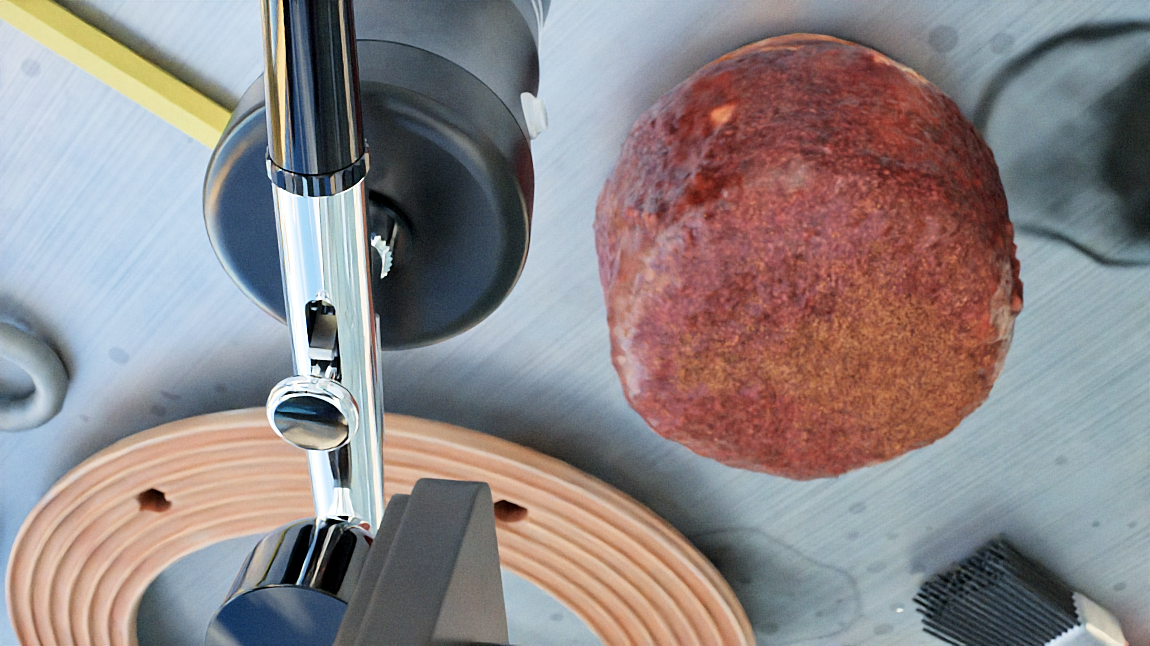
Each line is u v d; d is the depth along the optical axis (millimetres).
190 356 367
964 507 391
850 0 285
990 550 399
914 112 267
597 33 294
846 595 421
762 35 292
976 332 267
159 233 338
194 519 383
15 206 335
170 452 364
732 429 288
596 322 350
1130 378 353
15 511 418
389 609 90
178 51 302
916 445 291
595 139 313
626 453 382
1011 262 272
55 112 315
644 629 402
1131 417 363
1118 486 382
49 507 386
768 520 398
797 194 252
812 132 257
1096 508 389
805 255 256
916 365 273
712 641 407
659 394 282
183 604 445
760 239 255
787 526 400
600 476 389
